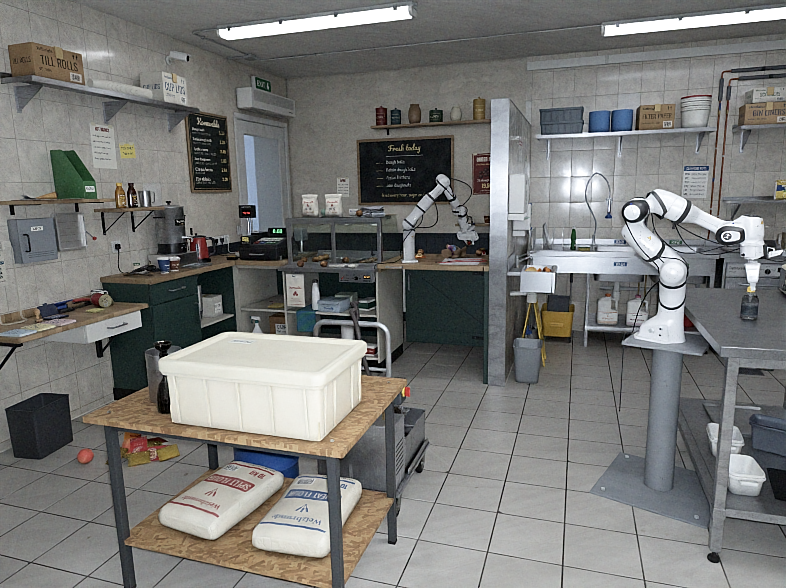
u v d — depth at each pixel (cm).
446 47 509.2
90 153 385.9
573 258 512.7
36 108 346.4
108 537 247.9
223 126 524.4
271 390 174.9
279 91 622.6
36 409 341.4
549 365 473.1
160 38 445.1
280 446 174.1
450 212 604.9
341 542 181.4
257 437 178.7
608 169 548.7
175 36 455.5
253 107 545.0
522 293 428.9
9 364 336.2
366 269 436.7
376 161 618.8
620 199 550.3
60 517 264.2
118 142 408.8
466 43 496.6
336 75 616.3
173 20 413.4
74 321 328.7
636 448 321.2
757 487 224.5
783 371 446.0
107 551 238.2
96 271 394.5
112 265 407.8
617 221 554.8
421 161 603.3
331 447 170.7
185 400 187.0
